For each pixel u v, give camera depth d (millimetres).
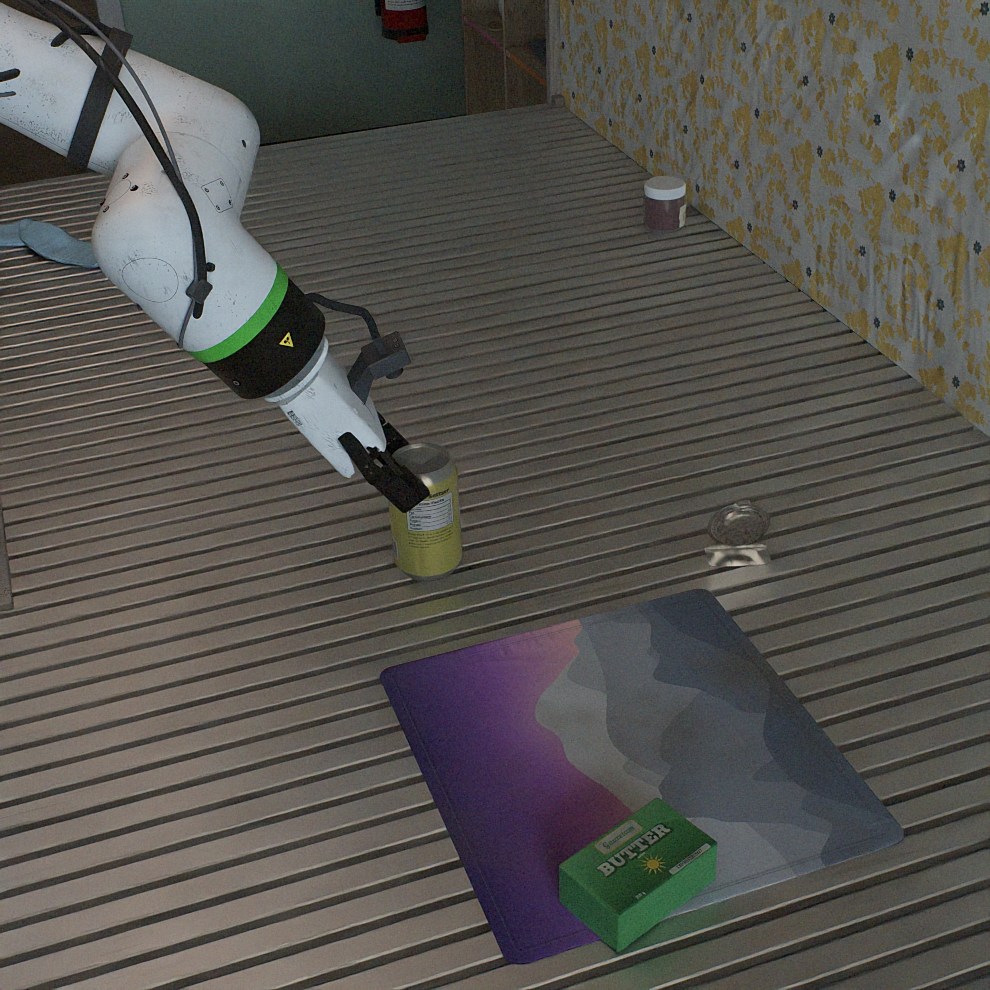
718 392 1629
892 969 962
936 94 1486
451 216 2095
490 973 971
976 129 1437
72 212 2161
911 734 1150
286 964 983
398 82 4775
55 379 1713
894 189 1596
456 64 4808
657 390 1638
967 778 1118
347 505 1460
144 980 976
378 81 4751
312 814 1100
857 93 1624
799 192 1795
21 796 1129
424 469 1290
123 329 1820
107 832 1095
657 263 1930
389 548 1404
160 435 1592
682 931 994
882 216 1630
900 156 1571
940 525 1393
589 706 1190
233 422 1611
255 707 1206
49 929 1016
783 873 1033
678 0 1995
